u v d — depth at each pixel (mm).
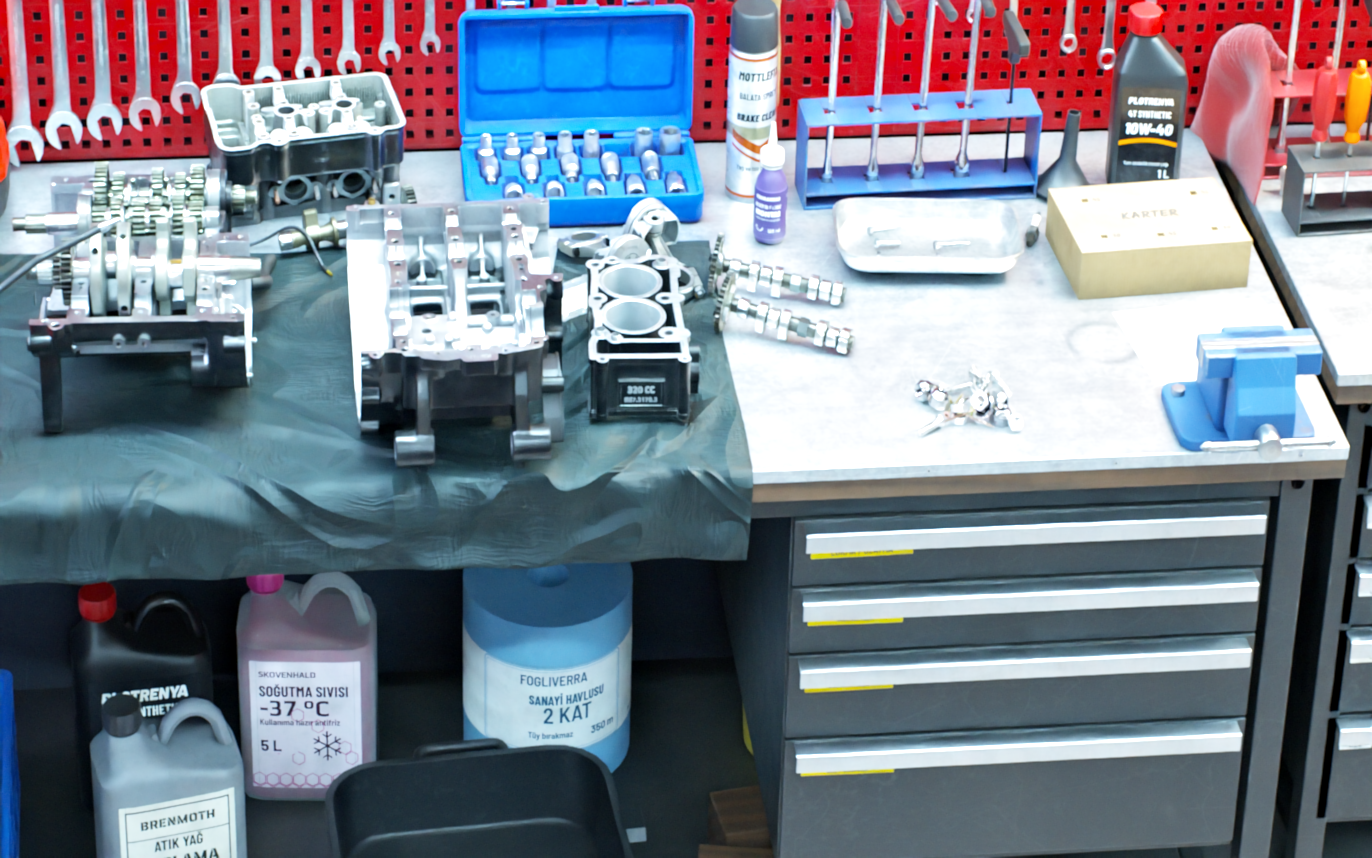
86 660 4747
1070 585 4313
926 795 4441
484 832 4838
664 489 4160
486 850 4806
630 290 4398
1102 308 4499
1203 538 4319
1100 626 4359
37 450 4158
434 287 4333
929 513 4263
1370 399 4409
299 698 4810
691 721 5063
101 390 4268
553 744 4834
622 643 4887
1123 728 4427
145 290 4181
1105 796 4474
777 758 4438
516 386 4097
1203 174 4800
